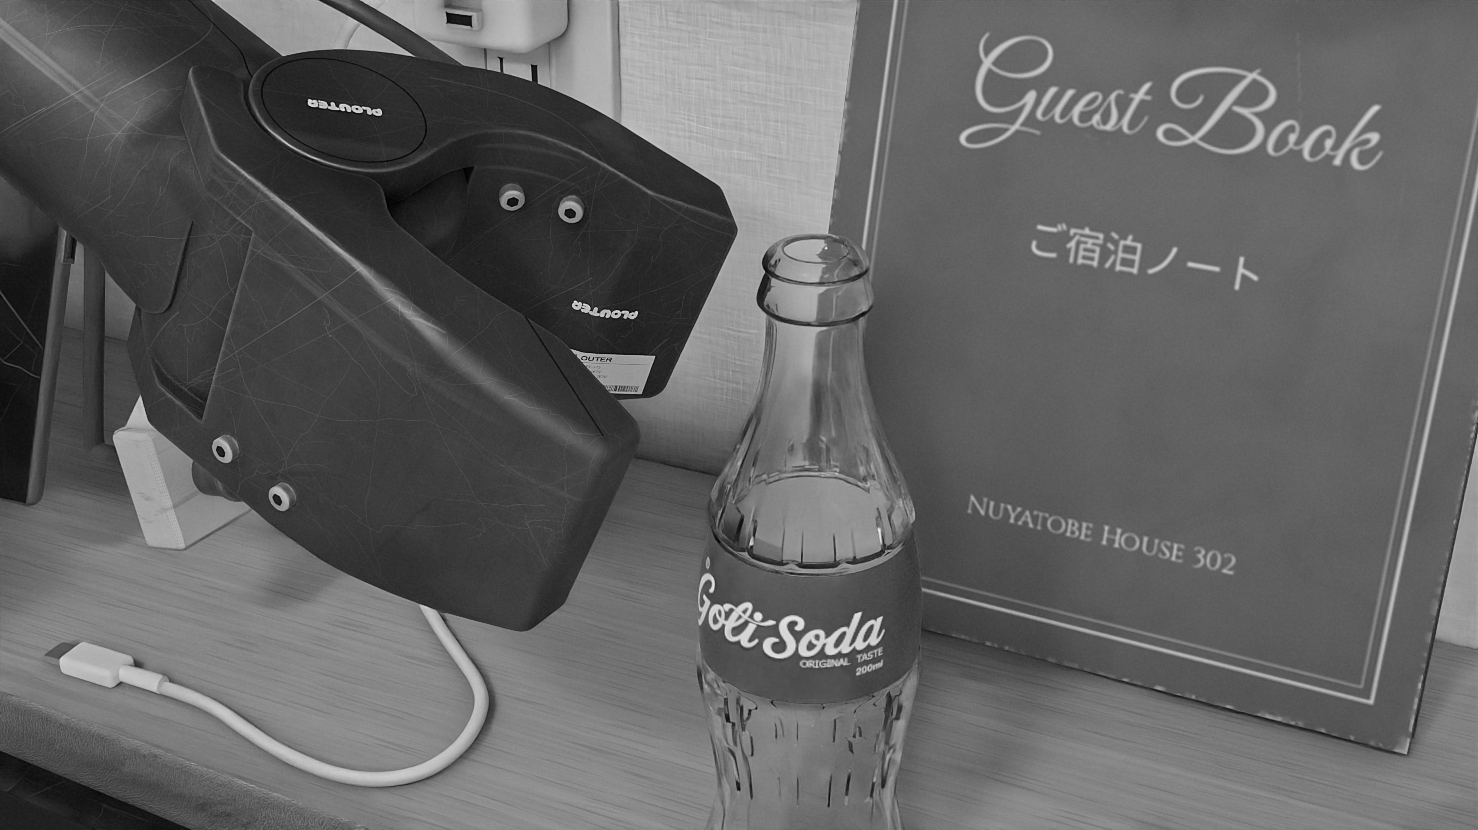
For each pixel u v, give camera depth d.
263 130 0.430
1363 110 0.523
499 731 0.561
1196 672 0.568
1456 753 0.554
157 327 0.461
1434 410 0.528
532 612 0.442
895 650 0.444
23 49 0.454
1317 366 0.539
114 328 0.810
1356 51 0.521
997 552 0.587
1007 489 0.583
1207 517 0.559
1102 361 0.564
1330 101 0.526
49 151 0.454
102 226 0.454
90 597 0.622
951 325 0.581
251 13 0.715
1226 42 0.535
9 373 0.604
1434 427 0.529
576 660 0.592
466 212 0.475
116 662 0.579
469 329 0.410
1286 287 0.539
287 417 0.439
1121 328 0.560
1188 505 0.561
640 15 0.648
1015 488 0.581
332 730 0.561
